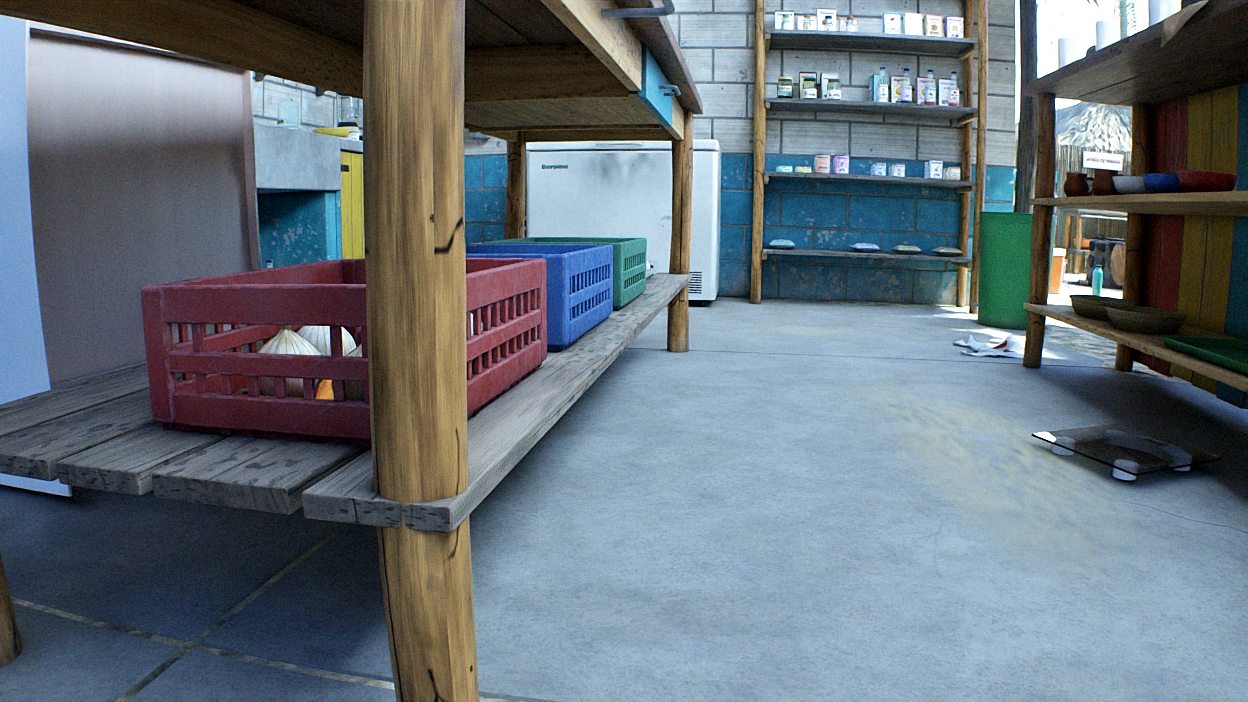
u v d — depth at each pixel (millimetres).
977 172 3955
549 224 4088
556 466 1481
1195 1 2248
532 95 1576
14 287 1095
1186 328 1996
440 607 556
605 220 4041
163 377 672
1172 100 2161
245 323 648
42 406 770
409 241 504
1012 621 876
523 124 2109
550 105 1741
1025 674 761
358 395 677
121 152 1259
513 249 1506
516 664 808
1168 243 2245
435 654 562
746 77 4378
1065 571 1001
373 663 793
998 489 1344
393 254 505
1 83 1031
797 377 2326
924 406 1973
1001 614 895
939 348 2900
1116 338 1822
